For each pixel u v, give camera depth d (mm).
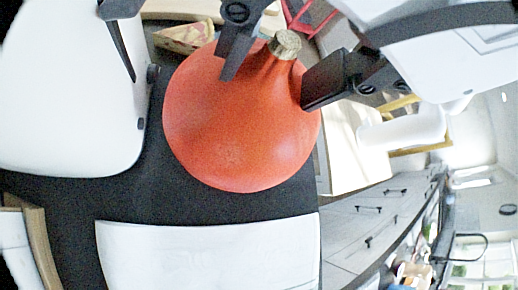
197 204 180
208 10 210
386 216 712
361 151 532
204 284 155
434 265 624
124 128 102
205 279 157
